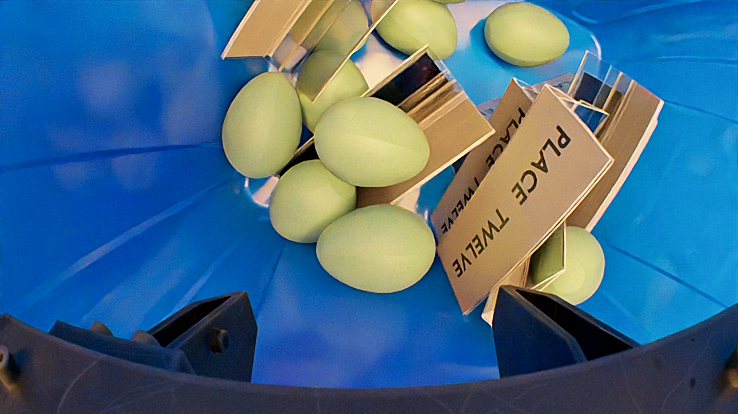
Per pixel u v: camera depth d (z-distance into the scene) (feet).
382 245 0.705
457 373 0.592
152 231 0.587
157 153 0.563
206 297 0.627
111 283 0.461
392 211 0.751
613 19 0.794
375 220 0.729
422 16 0.785
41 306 0.285
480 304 0.860
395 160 0.722
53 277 0.321
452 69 1.000
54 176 0.306
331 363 0.550
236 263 0.776
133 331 0.456
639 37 0.755
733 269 0.400
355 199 0.842
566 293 0.699
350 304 0.733
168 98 0.533
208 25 0.578
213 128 0.760
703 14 0.443
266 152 0.770
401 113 0.743
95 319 0.402
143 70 0.434
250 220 0.989
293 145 0.815
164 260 0.624
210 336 0.224
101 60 0.330
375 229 0.716
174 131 0.589
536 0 0.915
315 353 0.564
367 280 0.723
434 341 0.674
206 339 0.217
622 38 0.835
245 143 0.751
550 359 0.189
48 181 0.296
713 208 0.491
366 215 0.744
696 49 0.532
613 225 0.844
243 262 0.789
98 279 0.426
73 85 0.292
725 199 0.455
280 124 0.765
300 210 0.781
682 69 0.606
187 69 0.565
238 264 0.775
